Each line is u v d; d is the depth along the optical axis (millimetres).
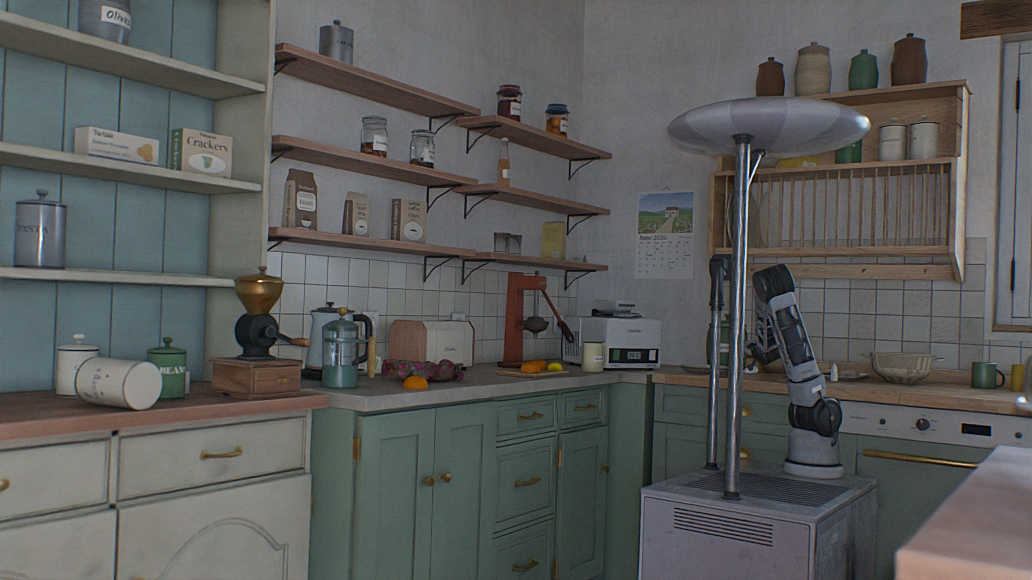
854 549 2607
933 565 872
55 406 1892
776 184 3796
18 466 1702
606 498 3485
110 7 2082
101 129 2080
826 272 3631
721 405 3259
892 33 3541
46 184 2169
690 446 3325
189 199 2504
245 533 2130
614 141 4261
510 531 2930
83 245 2250
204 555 2030
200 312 2543
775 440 3131
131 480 1899
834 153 3639
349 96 3054
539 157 4065
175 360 2062
